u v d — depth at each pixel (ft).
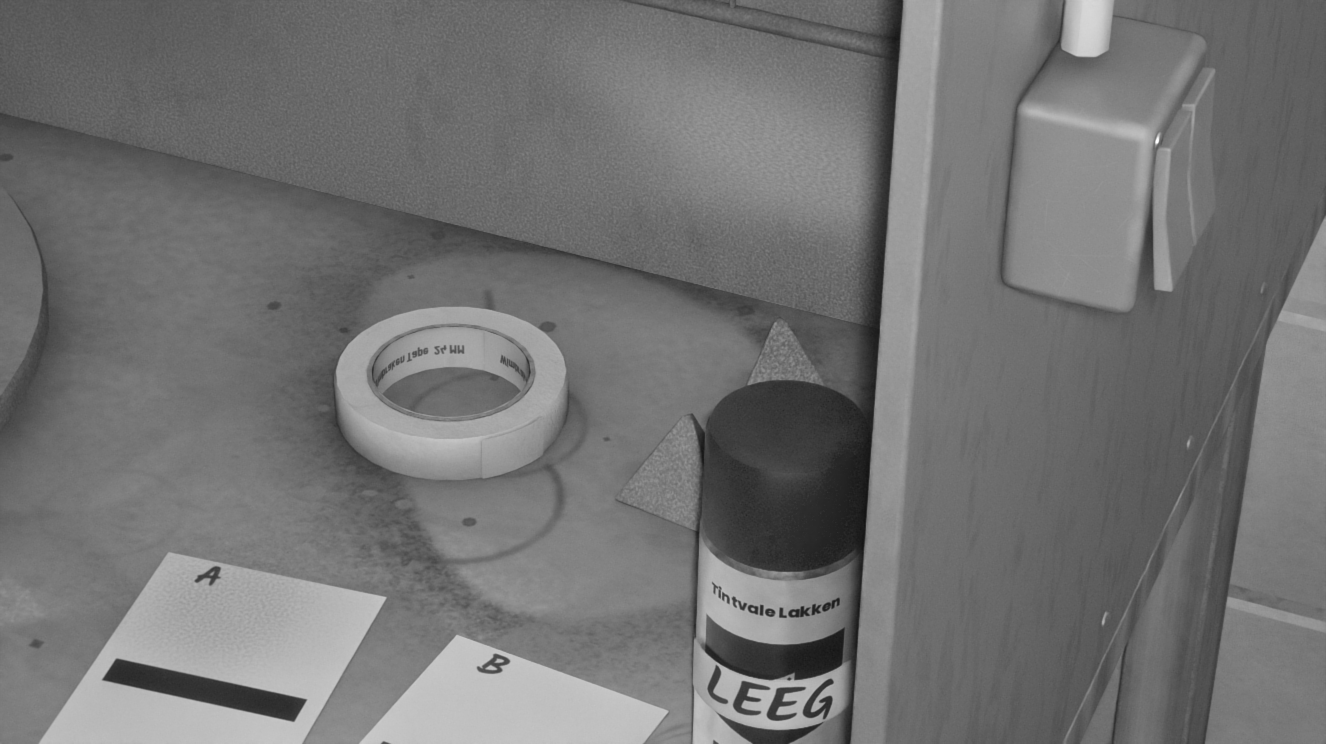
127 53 5.691
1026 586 4.015
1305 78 5.213
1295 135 5.261
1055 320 3.787
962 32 3.049
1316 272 5.966
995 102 3.242
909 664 3.493
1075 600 4.369
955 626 3.671
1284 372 6.107
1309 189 5.574
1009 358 3.598
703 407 5.193
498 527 4.931
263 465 5.046
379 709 4.589
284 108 5.620
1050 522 4.063
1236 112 4.652
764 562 4.059
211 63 5.629
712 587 4.136
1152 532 4.855
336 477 5.024
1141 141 3.282
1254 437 6.212
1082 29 3.341
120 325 5.347
